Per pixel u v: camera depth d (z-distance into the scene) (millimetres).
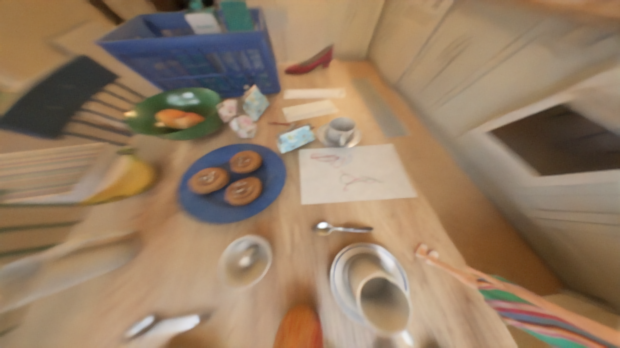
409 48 1260
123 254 231
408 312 162
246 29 319
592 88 511
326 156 351
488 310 203
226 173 309
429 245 247
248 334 195
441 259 236
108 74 436
